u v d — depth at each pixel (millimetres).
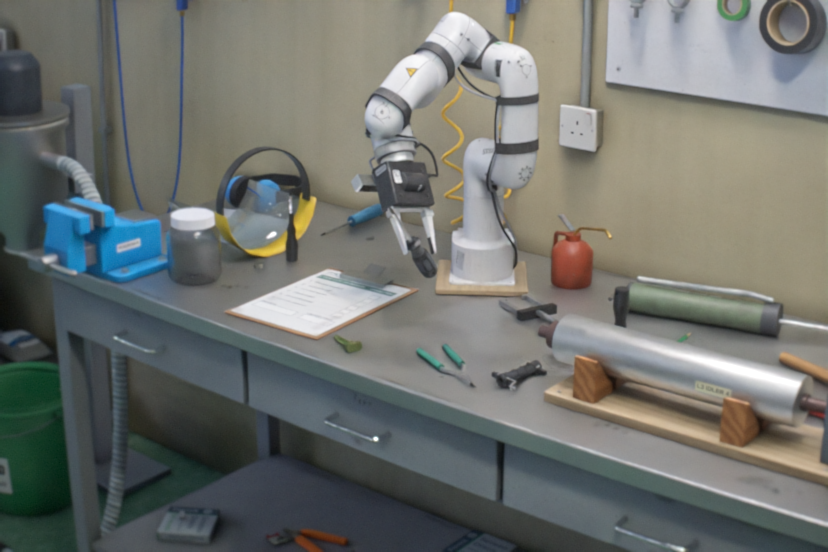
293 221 2689
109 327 2606
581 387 2018
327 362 2194
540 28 2699
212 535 2915
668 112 2552
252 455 3507
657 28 2512
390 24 2940
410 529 2988
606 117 2640
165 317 2442
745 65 2413
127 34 3513
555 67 2694
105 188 3650
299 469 3264
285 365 2297
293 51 3138
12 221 3187
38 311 4034
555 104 2709
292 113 3176
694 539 1838
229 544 2888
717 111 2487
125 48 3529
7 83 3129
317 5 3065
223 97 3318
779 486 1782
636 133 2604
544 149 2746
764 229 2469
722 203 2515
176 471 3605
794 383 1840
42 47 3770
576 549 2881
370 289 2540
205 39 3322
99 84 3583
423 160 2950
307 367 2225
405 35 2919
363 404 2195
